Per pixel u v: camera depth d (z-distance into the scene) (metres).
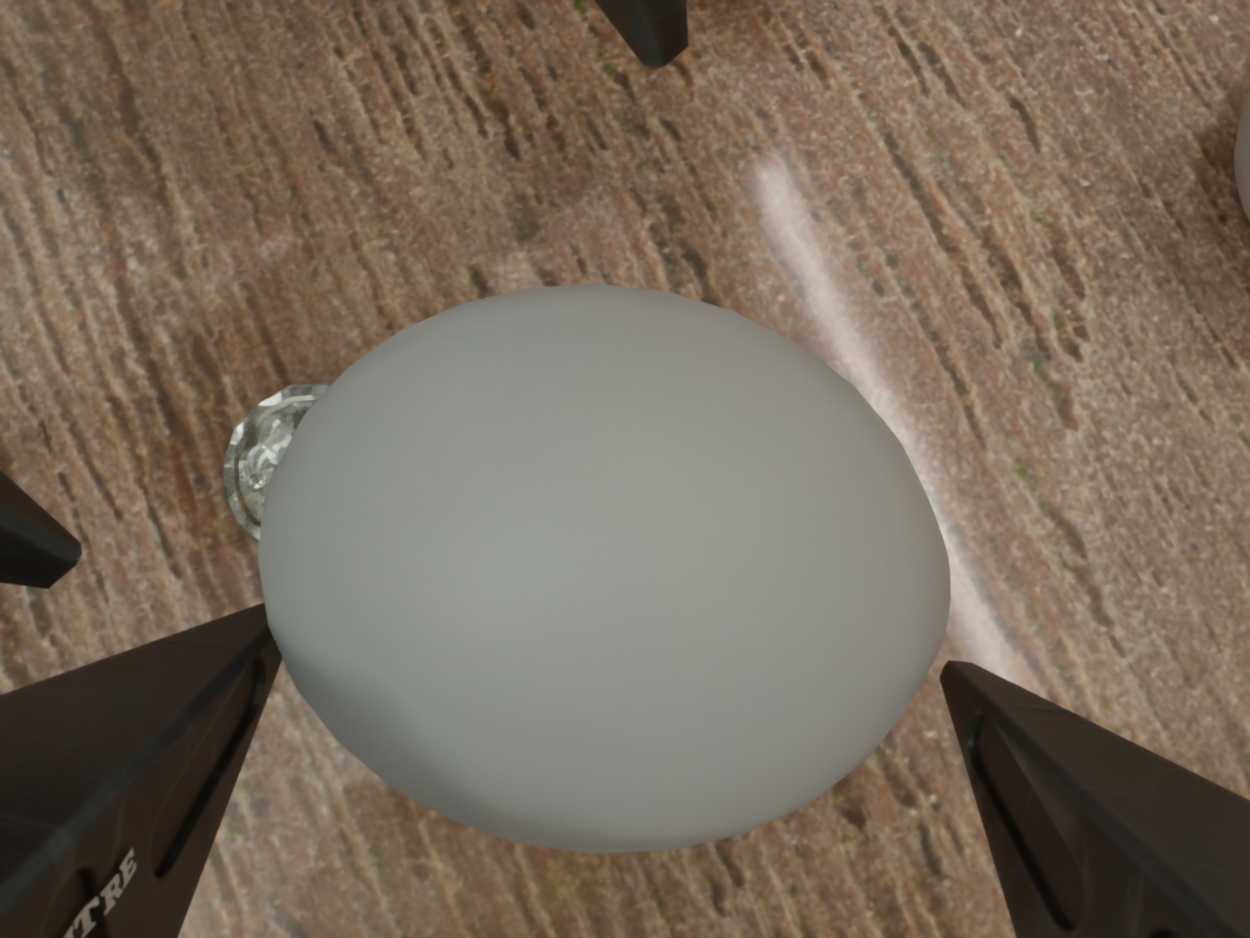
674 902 0.168
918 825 0.171
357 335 0.189
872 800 0.172
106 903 0.064
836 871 0.169
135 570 0.179
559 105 0.200
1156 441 0.186
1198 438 0.186
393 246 0.193
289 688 0.175
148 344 0.188
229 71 0.201
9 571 0.073
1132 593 0.180
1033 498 0.183
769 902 0.168
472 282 0.192
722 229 0.194
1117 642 0.178
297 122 0.199
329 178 0.196
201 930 0.166
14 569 0.073
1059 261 0.194
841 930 0.167
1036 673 0.177
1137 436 0.186
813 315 0.191
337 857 0.169
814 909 0.168
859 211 0.196
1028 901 0.086
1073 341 0.190
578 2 0.205
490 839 0.170
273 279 0.191
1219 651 0.178
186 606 0.178
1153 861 0.070
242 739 0.090
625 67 0.202
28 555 0.073
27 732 0.070
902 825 0.171
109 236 0.193
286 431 0.181
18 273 0.191
